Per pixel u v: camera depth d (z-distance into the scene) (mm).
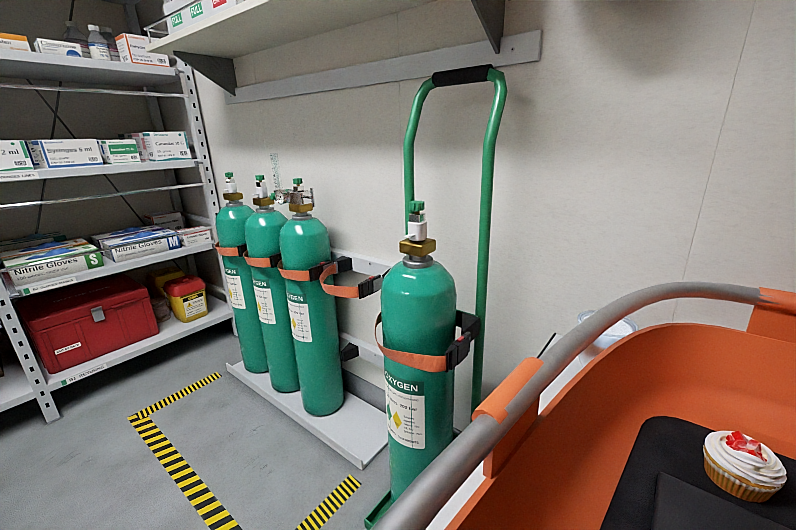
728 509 378
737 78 524
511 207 786
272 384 1384
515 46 682
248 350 1455
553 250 755
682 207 603
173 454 1146
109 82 1518
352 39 926
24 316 1298
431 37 793
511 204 784
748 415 518
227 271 1353
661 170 607
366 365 1280
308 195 1054
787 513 385
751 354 527
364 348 1210
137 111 1687
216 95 1399
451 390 748
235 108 1343
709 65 538
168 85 1622
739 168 549
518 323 855
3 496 1033
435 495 240
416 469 776
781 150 517
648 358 544
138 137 1478
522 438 361
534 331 834
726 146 551
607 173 656
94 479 1073
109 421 1290
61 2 1438
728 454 402
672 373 558
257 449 1153
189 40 1017
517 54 684
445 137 838
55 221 1539
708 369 552
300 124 1142
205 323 1668
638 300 499
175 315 1694
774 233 545
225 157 1488
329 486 1025
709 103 549
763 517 370
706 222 590
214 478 1061
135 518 958
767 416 511
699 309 628
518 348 874
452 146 834
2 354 1468
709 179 573
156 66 1343
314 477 1053
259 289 1236
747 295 514
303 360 1184
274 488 1025
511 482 337
